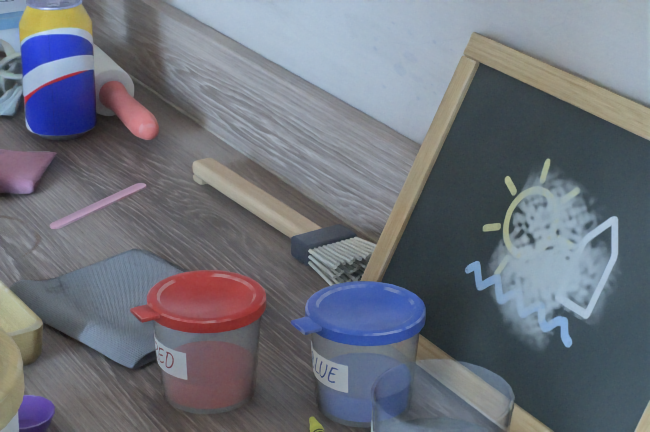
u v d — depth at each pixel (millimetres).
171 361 1012
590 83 1015
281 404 1035
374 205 1263
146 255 1230
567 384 971
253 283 1037
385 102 1256
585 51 1029
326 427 1010
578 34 1032
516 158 1055
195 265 1228
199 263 1231
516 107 1067
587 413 953
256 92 1403
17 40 1668
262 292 1025
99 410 1026
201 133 1493
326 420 1017
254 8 1418
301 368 1080
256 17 1418
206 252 1250
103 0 1666
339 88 1315
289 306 1165
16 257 1238
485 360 1030
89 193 1357
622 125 984
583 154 1009
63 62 1432
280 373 1073
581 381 963
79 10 1435
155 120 1436
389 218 1134
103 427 1007
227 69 1444
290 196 1355
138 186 1367
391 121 1254
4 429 728
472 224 1072
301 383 1061
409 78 1219
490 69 1097
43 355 1093
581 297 980
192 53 1502
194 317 992
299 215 1272
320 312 1003
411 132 1232
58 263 1229
